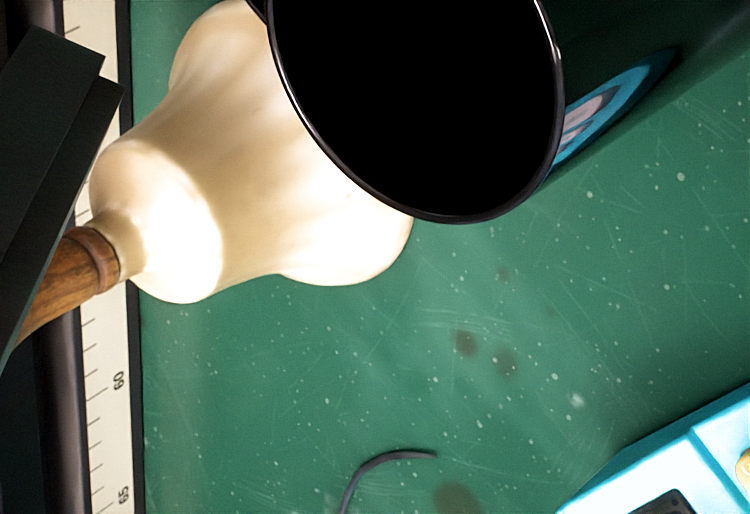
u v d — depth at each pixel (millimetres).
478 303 443
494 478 469
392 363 475
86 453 550
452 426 470
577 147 253
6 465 520
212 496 562
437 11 302
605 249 407
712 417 385
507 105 299
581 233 410
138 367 553
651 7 255
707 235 386
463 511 484
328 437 508
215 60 438
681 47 265
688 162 380
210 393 537
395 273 458
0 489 522
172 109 428
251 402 525
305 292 485
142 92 492
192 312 524
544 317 430
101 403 544
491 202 265
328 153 278
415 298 457
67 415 541
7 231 88
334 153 278
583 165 400
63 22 460
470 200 270
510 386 449
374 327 473
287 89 277
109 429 553
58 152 101
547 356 435
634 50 253
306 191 427
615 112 257
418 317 460
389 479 499
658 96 269
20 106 101
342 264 452
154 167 412
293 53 277
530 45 312
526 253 424
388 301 464
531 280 427
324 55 283
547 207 413
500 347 445
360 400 491
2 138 96
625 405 425
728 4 272
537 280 426
